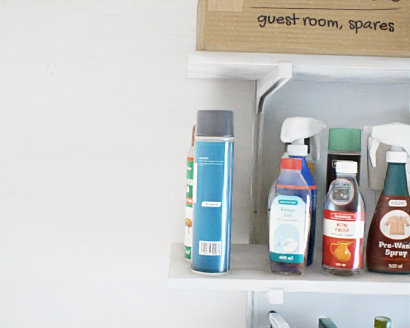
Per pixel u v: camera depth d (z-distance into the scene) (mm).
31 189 1199
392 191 972
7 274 1208
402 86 1206
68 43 1183
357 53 874
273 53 897
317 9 833
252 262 1035
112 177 1202
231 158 936
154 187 1205
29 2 1176
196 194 938
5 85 1185
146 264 1215
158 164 1203
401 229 967
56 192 1201
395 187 971
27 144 1193
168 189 1206
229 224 944
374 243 979
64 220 1205
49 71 1185
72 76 1187
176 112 1197
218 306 1224
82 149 1197
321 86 1202
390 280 936
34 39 1181
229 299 1224
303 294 1227
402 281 932
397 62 902
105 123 1195
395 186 971
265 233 1217
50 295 1213
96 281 1214
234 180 1209
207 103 1198
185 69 1192
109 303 1218
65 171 1199
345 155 1110
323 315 1231
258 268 992
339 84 1202
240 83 1197
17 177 1197
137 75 1190
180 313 1223
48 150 1195
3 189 1197
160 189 1206
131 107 1194
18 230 1203
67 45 1183
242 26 831
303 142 1017
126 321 1221
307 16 833
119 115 1194
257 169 1209
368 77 1058
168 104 1196
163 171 1204
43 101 1189
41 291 1212
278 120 1204
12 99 1187
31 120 1190
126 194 1205
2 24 1177
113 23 1183
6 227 1202
